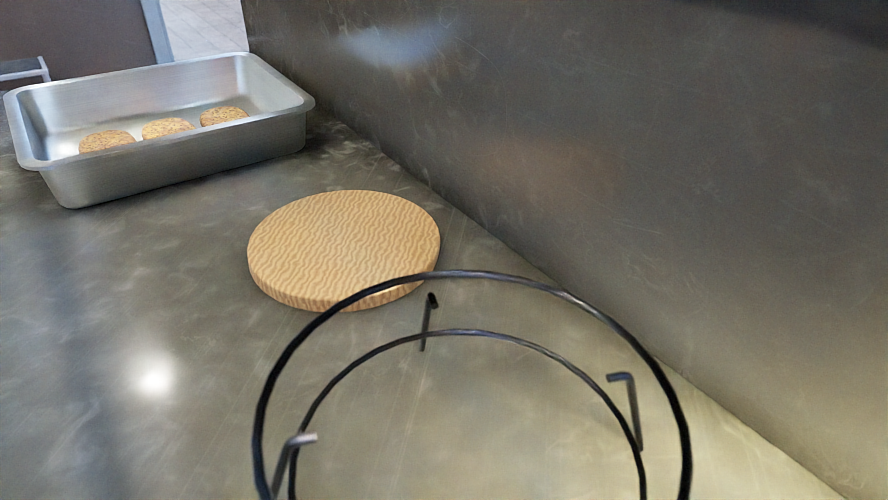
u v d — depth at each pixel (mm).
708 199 378
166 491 363
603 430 408
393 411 418
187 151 657
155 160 641
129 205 635
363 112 759
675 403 315
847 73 289
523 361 460
